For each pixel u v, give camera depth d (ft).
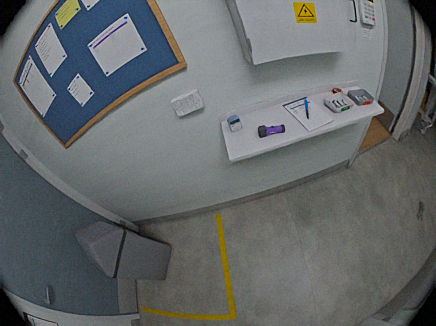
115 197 3.546
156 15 0.994
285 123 1.808
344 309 1.647
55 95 1.243
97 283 2.470
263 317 2.415
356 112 1.502
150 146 2.423
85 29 0.820
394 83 2.470
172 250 4.319
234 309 2.768
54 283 1.232
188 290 3.401
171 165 2.854
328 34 0.976
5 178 0.860
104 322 1.749
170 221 4.975
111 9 0.779
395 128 3.245
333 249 2.840
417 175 2.192
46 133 1.645
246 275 3.292
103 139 2.123
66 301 1.213
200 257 3.958
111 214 4.195
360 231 2.720
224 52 1.485
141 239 3.282
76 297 1.575
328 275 2.495
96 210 3.625
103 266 2.084
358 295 1.687
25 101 0.954
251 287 3.049
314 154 3.182
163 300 3.307
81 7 0.564
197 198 3.971
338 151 3.239
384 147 3.535
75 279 1.899
